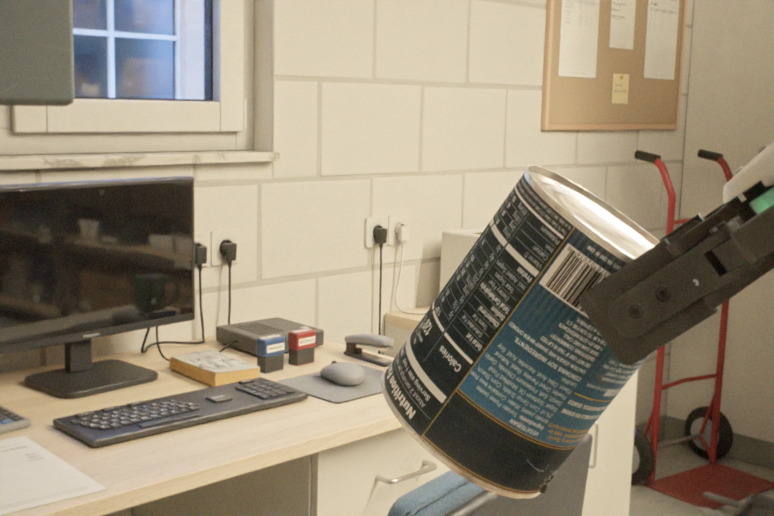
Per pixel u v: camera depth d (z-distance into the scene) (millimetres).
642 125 3675
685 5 3781
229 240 2451
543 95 3263
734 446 3907
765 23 3675
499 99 3124
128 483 1519
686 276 368
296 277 2638
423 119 2899
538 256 402
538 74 3243
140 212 2089
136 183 2074
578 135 3439
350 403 1945
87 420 1745
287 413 1874
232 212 2468
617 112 3562
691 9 3853
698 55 3864
